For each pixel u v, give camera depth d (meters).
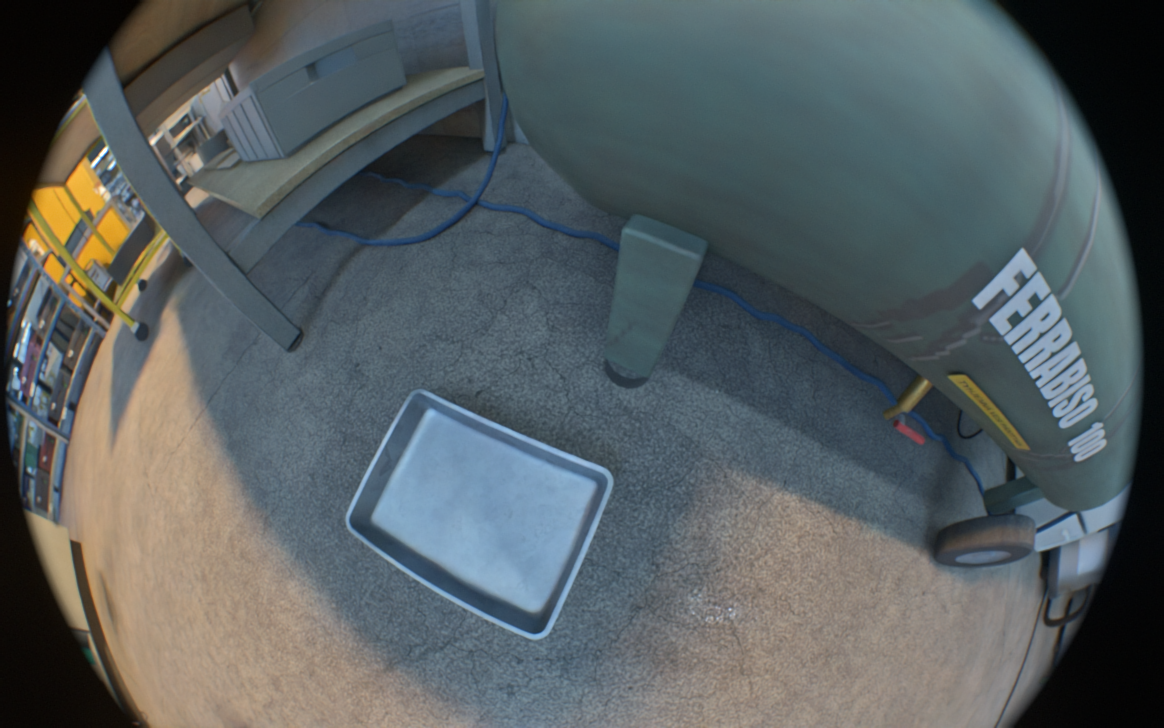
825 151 0.091
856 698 0.162
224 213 0.768
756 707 0.196
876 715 0.127
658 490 0.336
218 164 0.507
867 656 0.196
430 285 0.474
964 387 0.122
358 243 0.538
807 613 0.251
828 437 0.356
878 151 0.074
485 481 0.340
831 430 0.360
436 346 0.422
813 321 0.445
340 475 0.335
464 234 0.529
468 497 0.331
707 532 0.312
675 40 0.085
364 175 0.676
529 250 0.505
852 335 0.434
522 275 0.479
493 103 0.552
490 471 0.345
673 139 0.129
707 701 0.212
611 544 0.310
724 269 0.490
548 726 0.204
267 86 0.211
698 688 0.222
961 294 0.085
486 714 0.209
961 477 0.294
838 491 0.320
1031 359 0.056
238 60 0.521
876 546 0.276
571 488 0.338
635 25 0.085
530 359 0.412
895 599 0.229
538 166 0.639
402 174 0.662
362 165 0.393
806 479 0.332
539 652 0.253
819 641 0.228
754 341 0.426
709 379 0.398
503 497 0.332
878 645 0.200
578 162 0.177
